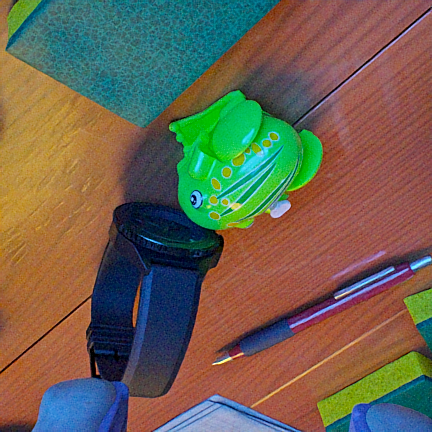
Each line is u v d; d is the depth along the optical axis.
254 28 0.267
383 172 0.335
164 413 0.470
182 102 0.287
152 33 0.236
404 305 0.420
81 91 0.248
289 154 0.279
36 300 0.364
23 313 0.370
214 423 0.479
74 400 0.113
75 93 0.276
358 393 0.472
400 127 0.315
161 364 0.284
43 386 0.423
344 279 0.392
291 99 0.294
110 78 0.246
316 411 0.501
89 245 0.340
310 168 0.293
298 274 0.382
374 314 0.422
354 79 0.292
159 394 0.294
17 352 0.394
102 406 0.113
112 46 0.237
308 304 0.404
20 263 0.342
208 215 0.295
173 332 0.282
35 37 0.230
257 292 0.388
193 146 0.293
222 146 0.279
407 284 0.405
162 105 0.258
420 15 0.274
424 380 0.444
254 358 0.437
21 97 0.273
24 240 0.331
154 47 0.240
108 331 0.341
